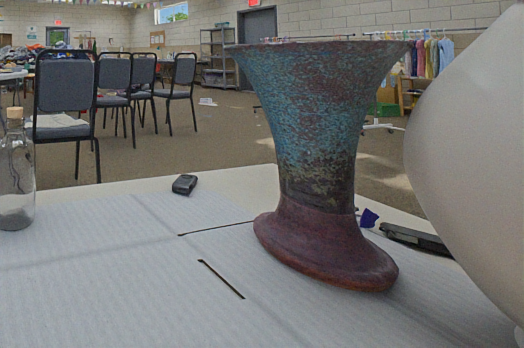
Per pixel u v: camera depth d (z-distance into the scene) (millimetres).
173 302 179
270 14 6893
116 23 12765
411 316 171
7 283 193
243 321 166
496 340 156
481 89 143
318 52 192
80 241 236
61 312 171
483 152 134
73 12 12266
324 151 208
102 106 2798
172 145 2894
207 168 2311
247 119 4095
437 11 4296
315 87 202
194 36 9063
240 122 3909
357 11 5197
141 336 157
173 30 10035
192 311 172
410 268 209
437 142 153
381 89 4692
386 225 250
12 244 232
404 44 184
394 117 4304
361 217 257
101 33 12549
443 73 171
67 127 1742
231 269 207
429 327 164
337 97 199
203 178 366
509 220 125
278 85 218
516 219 123
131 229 253
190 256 220
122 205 293
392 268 194
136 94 3265
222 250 226
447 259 223
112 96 3047
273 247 217
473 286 193
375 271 190
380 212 289
